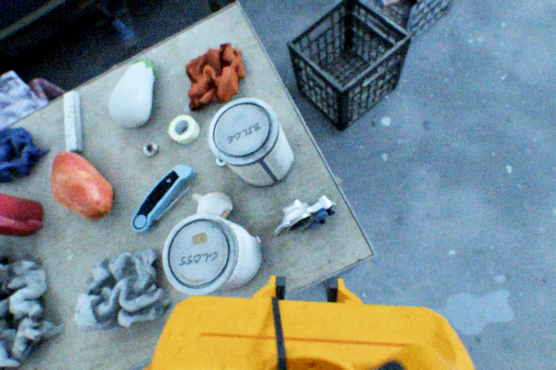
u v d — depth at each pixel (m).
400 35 1.063
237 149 0.396
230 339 0.182
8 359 0.466
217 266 0.357
